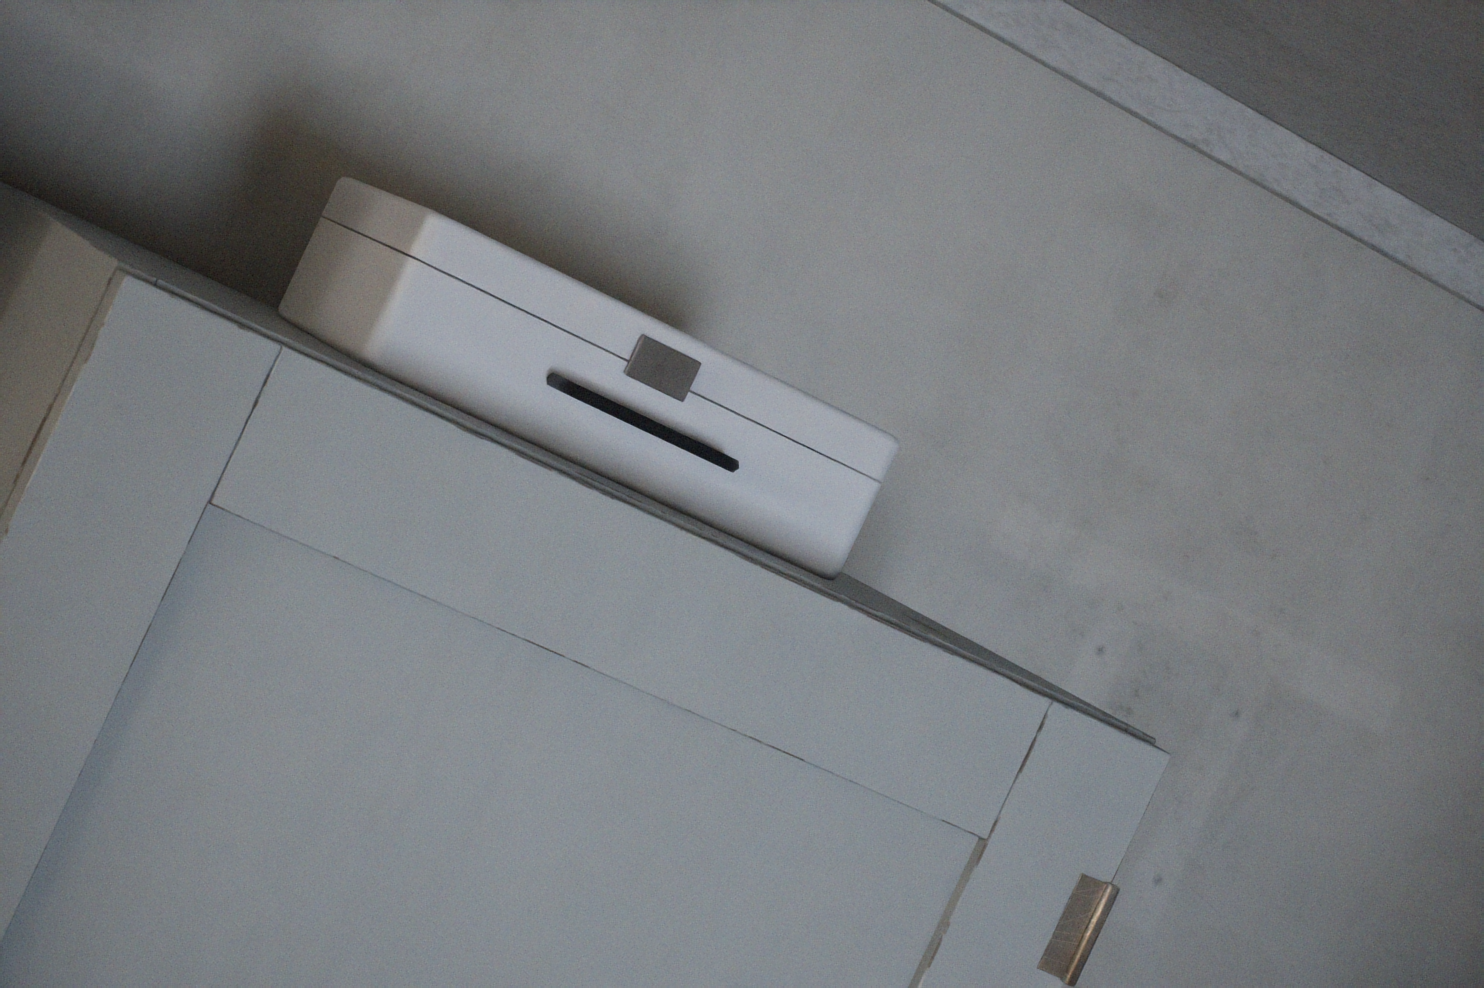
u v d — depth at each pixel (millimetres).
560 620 1407
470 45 1757
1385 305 1998
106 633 1334
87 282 1355
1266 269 1963
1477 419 2038
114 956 1369
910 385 1889
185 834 1370
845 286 1863
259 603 1364
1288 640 2016
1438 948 2100
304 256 1604
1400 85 1653
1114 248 1922
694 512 1541
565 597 1406
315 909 1398
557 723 1424
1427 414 2024
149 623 1340
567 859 1437
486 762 1415
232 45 1709
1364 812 2060
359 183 1579
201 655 1359
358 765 1393
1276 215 1959
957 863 1510
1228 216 1947
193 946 1381
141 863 1366
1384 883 2075
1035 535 1937
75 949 1362
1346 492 2012
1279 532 1999
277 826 1385
